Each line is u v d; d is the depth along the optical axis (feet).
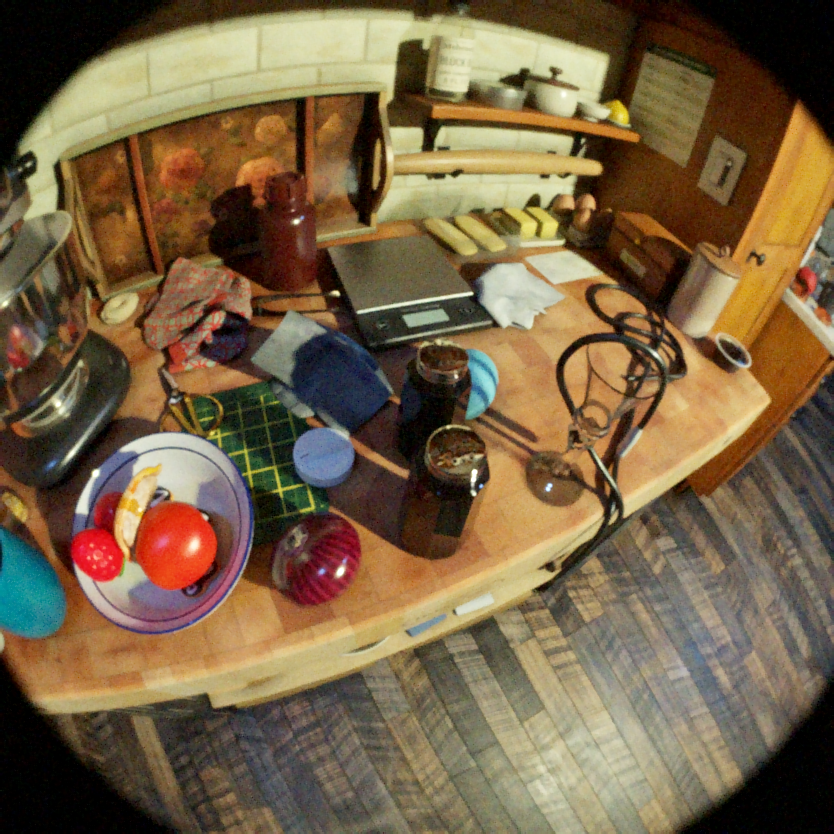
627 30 1.691
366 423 1.442
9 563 0.629
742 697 3.236
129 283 1.750
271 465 1.294
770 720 2.957
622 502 1.318
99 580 0.817
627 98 2.088
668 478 1.520
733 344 1.825
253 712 3.026
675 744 2.982
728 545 4.552
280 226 1.551
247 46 1.233
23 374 0.833
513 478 1.373
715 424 1.640
